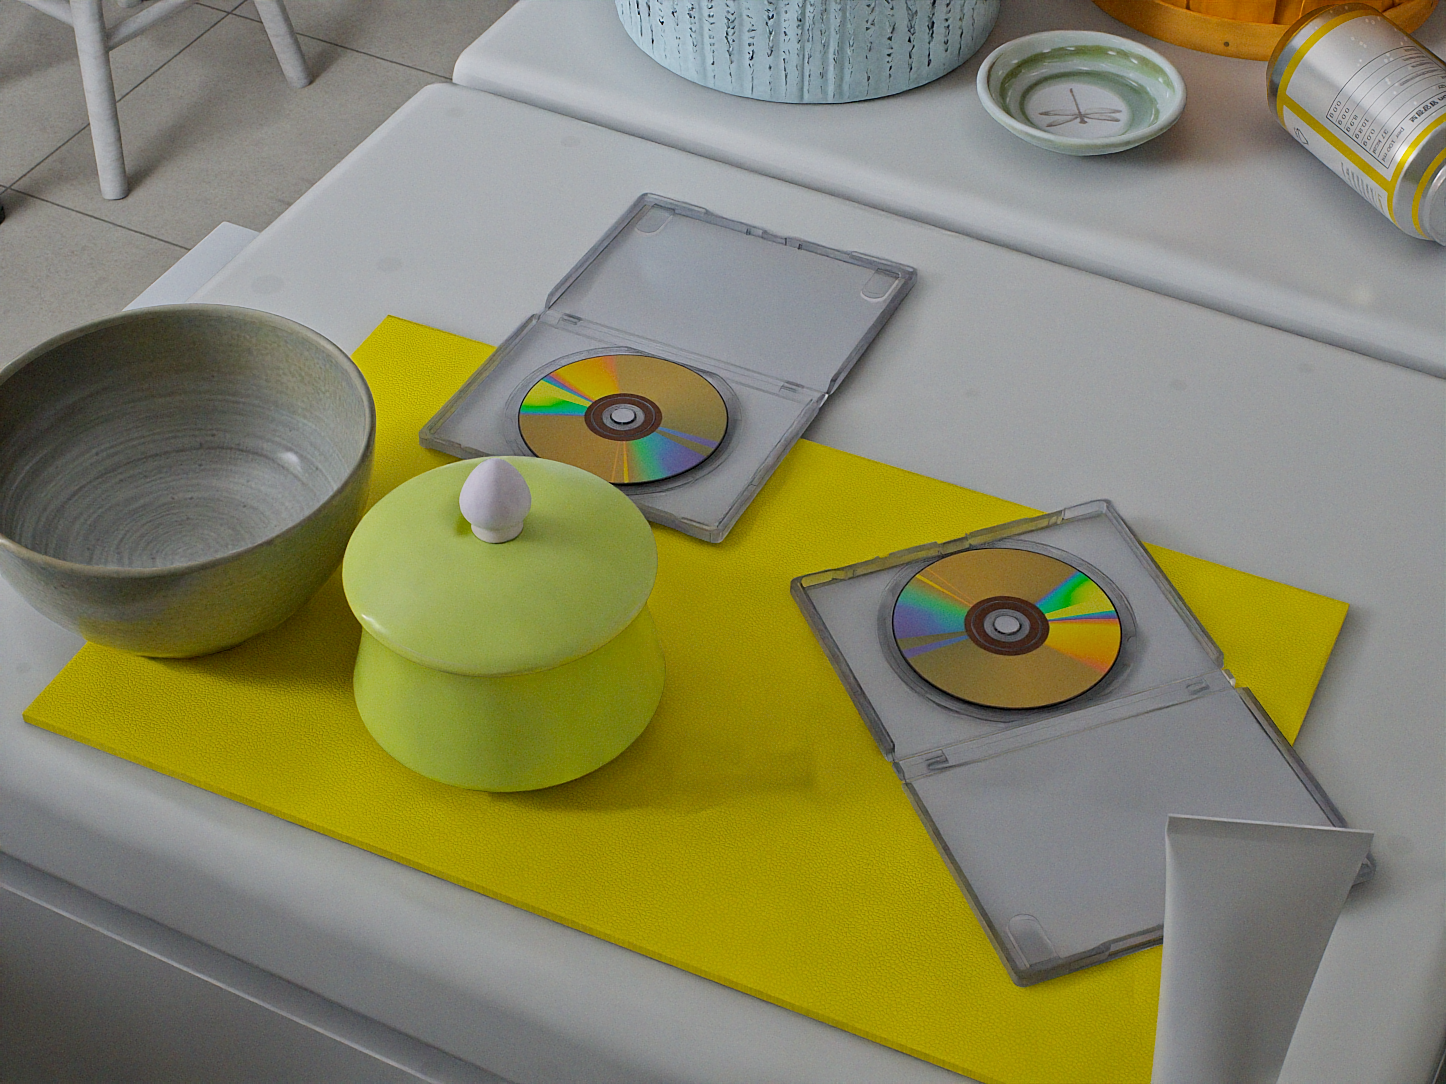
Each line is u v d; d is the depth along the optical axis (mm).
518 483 836
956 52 1213
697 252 1113
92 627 883
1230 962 703
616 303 1082
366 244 1118
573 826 866
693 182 1154
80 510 960
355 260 1110
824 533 975
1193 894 694
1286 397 1044
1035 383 1049
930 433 1026
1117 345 1068
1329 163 1136
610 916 838
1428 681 925
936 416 1034
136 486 973
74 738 899
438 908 846
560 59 1229
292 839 868
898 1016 809
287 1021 908
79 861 908
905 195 1155
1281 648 930
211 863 869
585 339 1063
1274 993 709
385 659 854
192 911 891
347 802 874
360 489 900
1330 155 1129
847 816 870
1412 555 974
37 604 887
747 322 1074
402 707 858
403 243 1119
